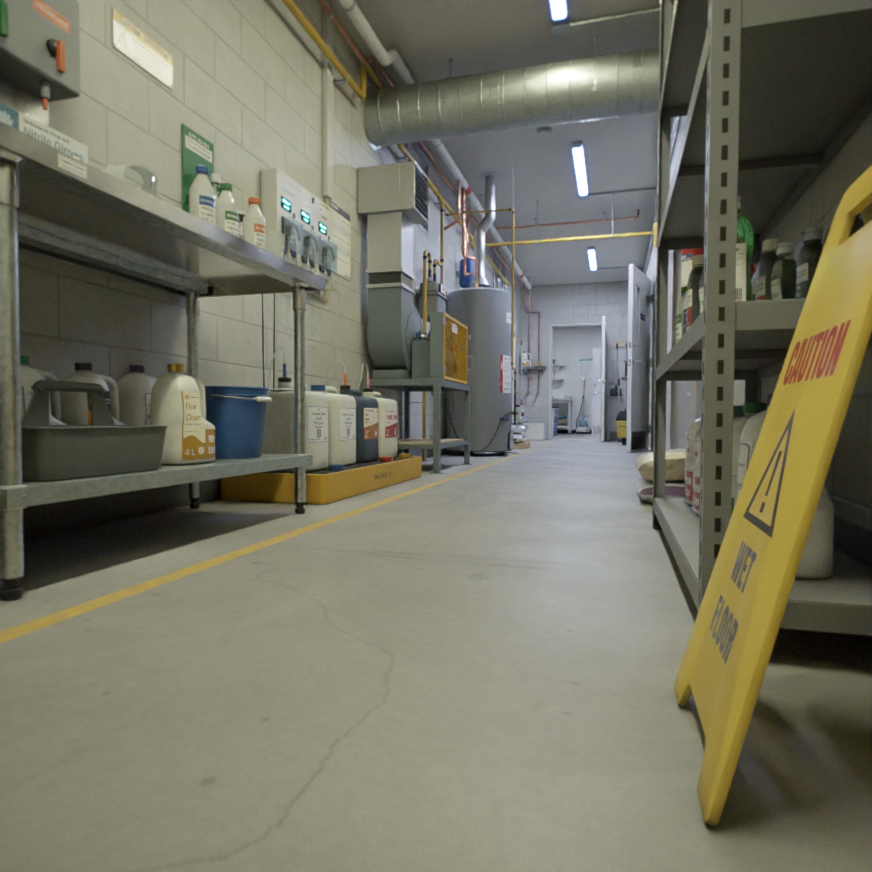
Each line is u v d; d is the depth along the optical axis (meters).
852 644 0.988
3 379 1.183
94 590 1.280
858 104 1.155
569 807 0.569
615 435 10.985
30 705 0.767
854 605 0.865
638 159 5.804
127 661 0.907
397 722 0.727
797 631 1.048
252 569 1.464
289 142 3.282
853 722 0.732
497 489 3.172
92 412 1.546
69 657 0.921
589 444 9.151
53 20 1.752
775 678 0.856
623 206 7.080
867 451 1.119
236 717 0.738
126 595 1.243
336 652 0.945
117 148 2.154
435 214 5.943
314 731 0.706
